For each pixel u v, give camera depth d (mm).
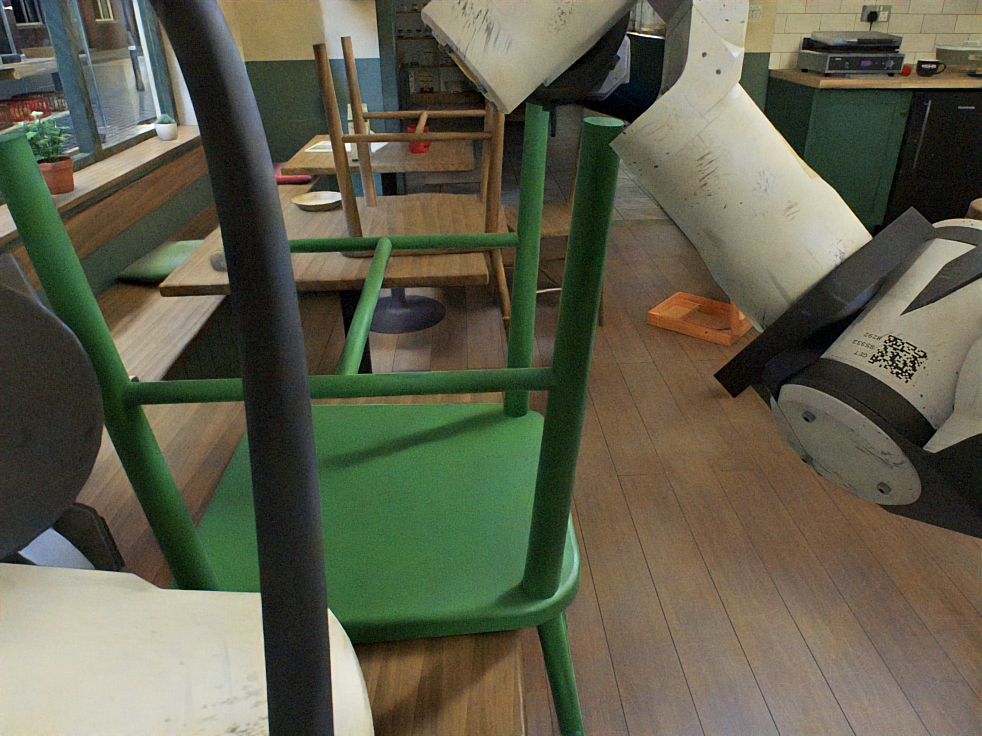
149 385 507
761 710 1356
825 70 3448
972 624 1530
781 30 3810
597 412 2361
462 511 740
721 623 1552
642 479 2027
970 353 288
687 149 320
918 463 284
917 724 1319
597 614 1582
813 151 3553
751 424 2280
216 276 1481
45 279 449
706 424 2284
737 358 357
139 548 736
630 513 1893
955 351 295
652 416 2333
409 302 3183
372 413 920
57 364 81
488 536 705
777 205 321
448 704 568
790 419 334
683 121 316
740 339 2851
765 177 320
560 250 3897
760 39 3834
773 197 320
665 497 1952
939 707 1350
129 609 100
